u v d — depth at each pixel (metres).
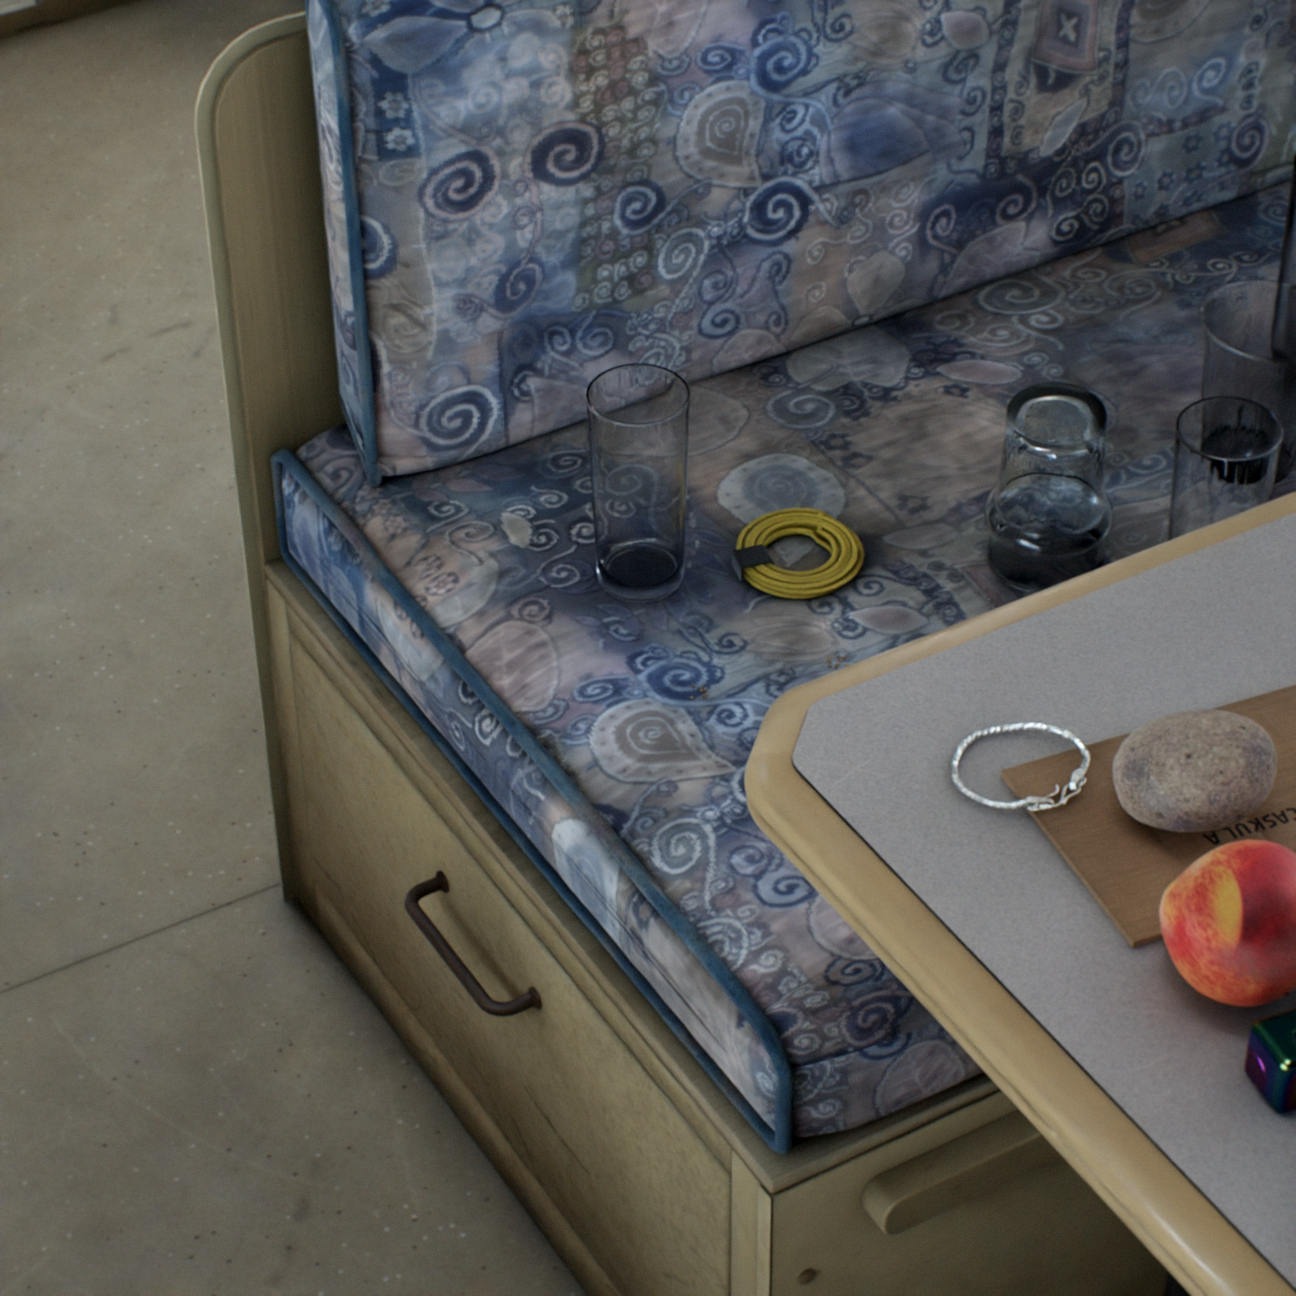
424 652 2.038
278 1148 2.259
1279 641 1.574
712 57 2.061
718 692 1.967
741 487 2.122
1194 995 1.382
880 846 1.460
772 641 2.005
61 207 3.282
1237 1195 1.293
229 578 2.783
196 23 3.595
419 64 1.955
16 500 2.879
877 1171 1.839
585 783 1.917
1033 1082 1.351
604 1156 2.023
